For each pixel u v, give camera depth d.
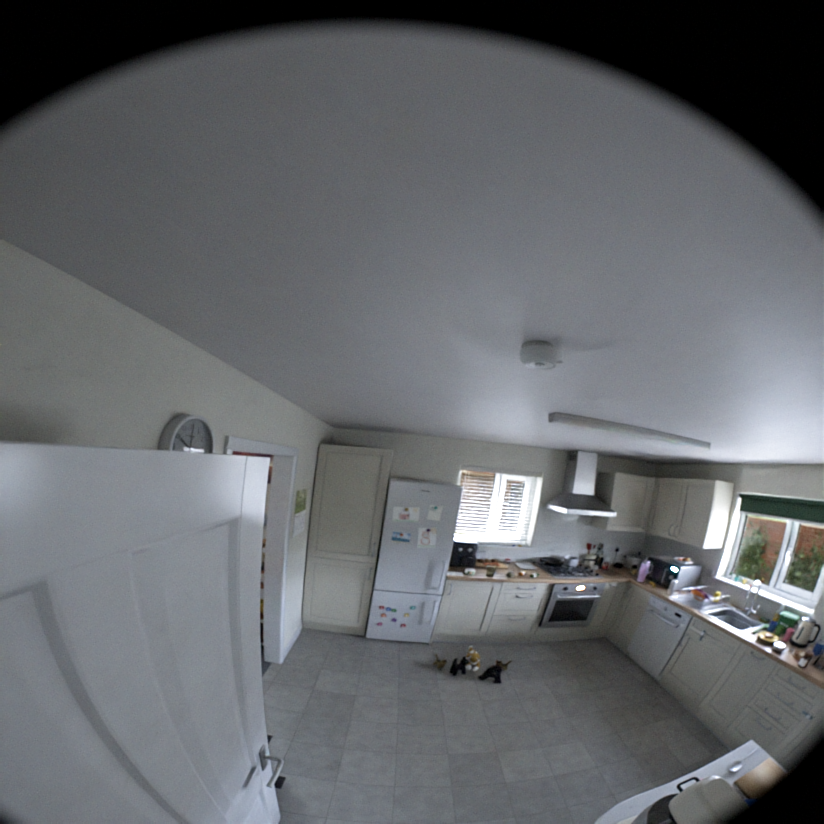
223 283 0.525
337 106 0.110
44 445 0.156
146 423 0.783
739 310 0.258
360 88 0.082
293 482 2.208
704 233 0.152
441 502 2.710
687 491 2.213
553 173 0.169
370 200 0.282
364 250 0.412
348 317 0.697
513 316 0.581
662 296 0.338
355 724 1.567
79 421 0.551
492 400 1.410
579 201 0.204
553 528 3.200
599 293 0.405
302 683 2.009
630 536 3.099
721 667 1.019
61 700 0.136
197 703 0.343
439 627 2.776
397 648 2.692
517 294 0.486
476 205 0.266
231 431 1.293
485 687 2.013
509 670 2.249
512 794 0.809
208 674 0.390
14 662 0.107
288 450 2.012
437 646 2.746
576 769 0.898
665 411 0.999
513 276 0.428
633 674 1.833
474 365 0.958
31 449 0.145
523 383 1.067
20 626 0.127
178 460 0.322
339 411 2.226
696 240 0.173
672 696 1.331
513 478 3.387
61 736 0.110
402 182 0.240
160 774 0.198
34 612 0.146
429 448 3.309
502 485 3.402
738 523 1.761
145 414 0.772
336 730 1.489
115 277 0.436
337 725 1.543
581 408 1.270
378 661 2.440
